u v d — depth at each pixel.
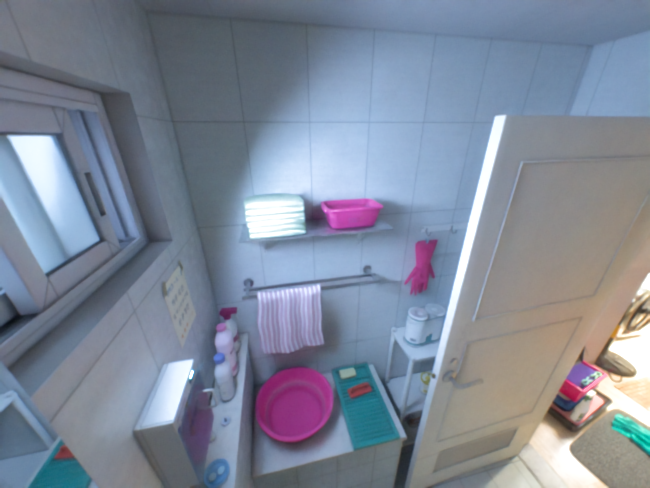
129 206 0.697
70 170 0.526
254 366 1.453
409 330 1.400
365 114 1.021
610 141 0.774
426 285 1.417
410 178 1.178
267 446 1.221
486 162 0.723
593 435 1.776
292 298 1.133
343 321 1.456
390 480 1.443
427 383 1.602
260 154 1.000
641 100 0.982
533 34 0.975
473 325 0.982
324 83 0.946
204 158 0.964
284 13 0.790
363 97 0.994
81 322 0.446
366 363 1.630
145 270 0.620
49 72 0.431
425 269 1.370
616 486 1.520
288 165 1.039
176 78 0.849
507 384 1.245
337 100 0.979
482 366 1.121
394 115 1.047
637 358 2.399
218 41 0.832
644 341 2.595
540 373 1.284
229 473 0.779
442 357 1.022
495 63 1.048
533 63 1.081
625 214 0.934
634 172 0.855
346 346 1.546
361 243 1.267
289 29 0.859
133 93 0.644
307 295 1.138
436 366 1.068
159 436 0.529
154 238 0.784
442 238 1.362
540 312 1.059
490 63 1.043
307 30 0.870
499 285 0.923
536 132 0.696
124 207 0.705
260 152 0.997
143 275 0.605
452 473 1.532
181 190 0.917
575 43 1.076
